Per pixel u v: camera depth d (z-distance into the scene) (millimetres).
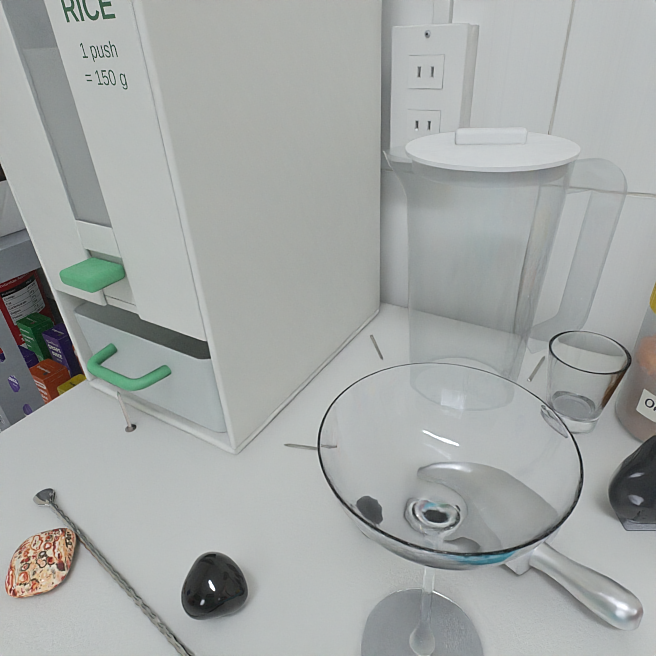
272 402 434
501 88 455
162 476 394
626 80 404
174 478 391
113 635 291
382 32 486
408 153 350
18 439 439
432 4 451
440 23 446
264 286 381
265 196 356
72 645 287
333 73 391
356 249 501
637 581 303
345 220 466
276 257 386
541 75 433
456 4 441
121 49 257
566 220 480
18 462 415
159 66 256
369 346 537
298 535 342
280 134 353
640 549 321
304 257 421
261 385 412
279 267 392
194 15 266
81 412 466
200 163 295
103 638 290
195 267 314
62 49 281
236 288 353
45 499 374
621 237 462
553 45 418
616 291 487
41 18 375
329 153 414
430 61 438
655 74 392
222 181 315
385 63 499
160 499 374
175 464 404
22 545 331
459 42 420
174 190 289
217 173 309
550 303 529
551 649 273
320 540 338
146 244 329
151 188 298
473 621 288
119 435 437
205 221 311
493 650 274
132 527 354
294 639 284
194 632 290
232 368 372
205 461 405
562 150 330
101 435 438
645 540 326
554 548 324
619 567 311
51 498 375
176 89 268
